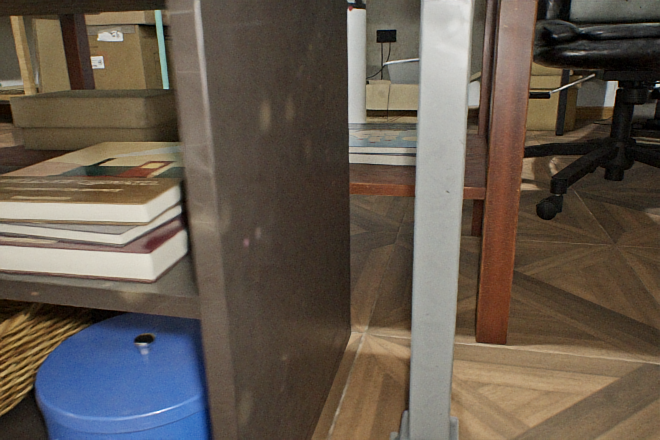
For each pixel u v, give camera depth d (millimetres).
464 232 1278
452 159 446
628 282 997
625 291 962
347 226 692
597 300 932
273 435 434
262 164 377
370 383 719
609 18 1569
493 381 717
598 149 1462
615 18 1565
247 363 369
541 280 1014
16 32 3032
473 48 3074
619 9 1554
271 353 418
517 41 669
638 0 1538
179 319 597
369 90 2711
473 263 1099
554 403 671
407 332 843
